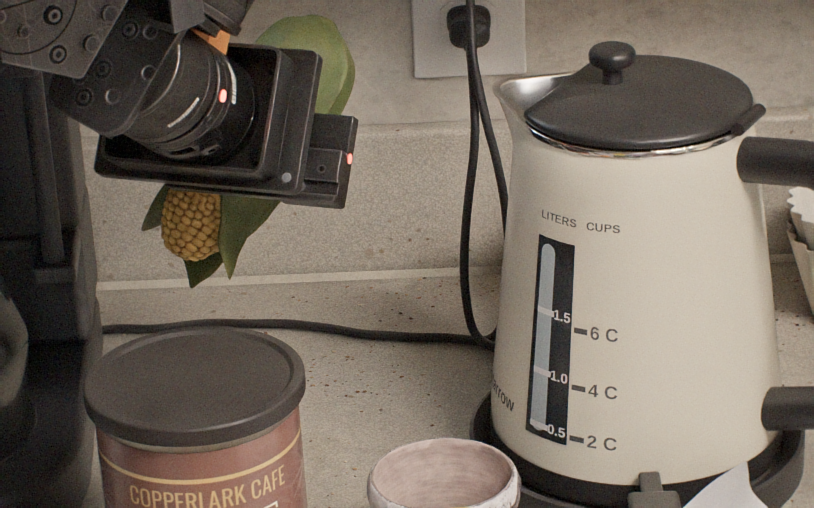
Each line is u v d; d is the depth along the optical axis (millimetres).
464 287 1427
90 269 1384
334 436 1344
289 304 1496
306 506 1150
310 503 1280
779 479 1242
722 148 1172
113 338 1465
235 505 1101
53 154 1311
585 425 1214
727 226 1186
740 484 1200
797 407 1224
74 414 1292
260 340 1153
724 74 1223
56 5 995
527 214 1204
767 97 1495
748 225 1199
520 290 1222
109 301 1511
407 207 1505
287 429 1111
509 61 1479
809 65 1486
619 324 1189
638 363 1195
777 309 1460
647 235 1172
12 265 1338
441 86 1492
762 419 1236
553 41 1478
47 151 1266
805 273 1422
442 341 1439
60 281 1294
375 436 1341
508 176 1496
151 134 1070
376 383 1398
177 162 1125
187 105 1062
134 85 1039
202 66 1065
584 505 1237
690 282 1184
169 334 1161
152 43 1040
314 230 1512
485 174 1495
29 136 1262
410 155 1490
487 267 1523
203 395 1107
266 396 1103
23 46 992
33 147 1263
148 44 1040
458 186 1499
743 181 1187
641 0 1467
